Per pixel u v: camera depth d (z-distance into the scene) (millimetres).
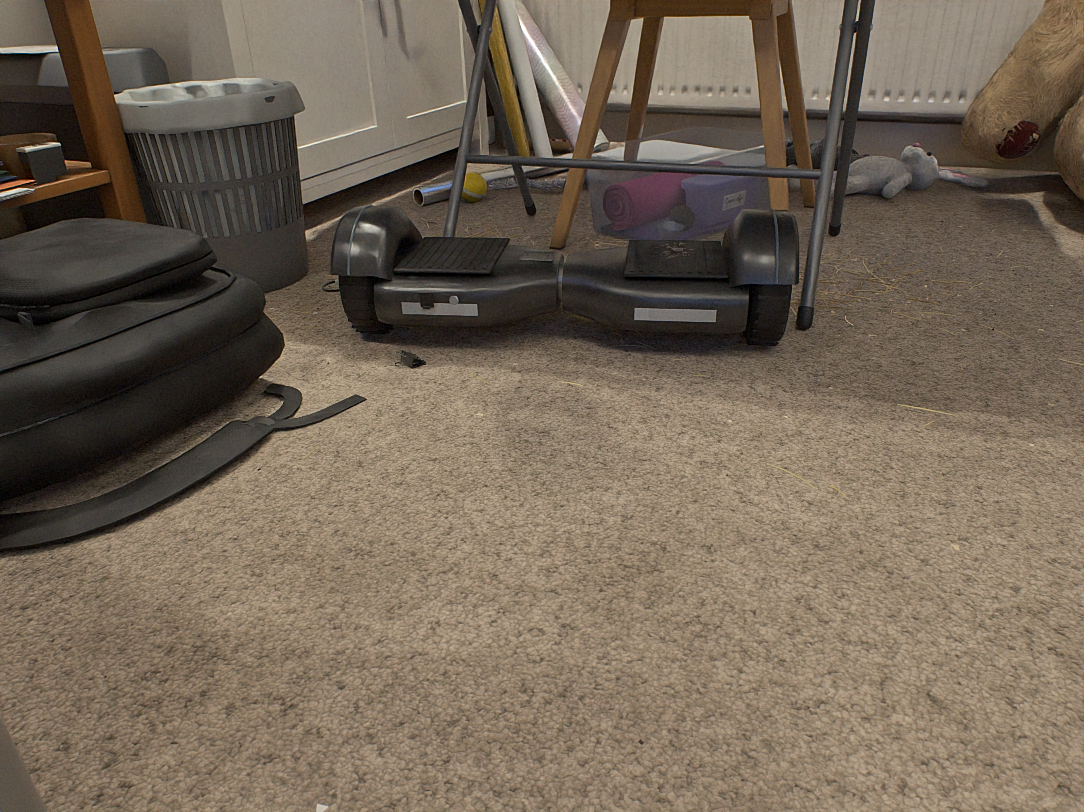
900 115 1953
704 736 527
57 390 734
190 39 1406
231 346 893
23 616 646
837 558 683
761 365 1022
